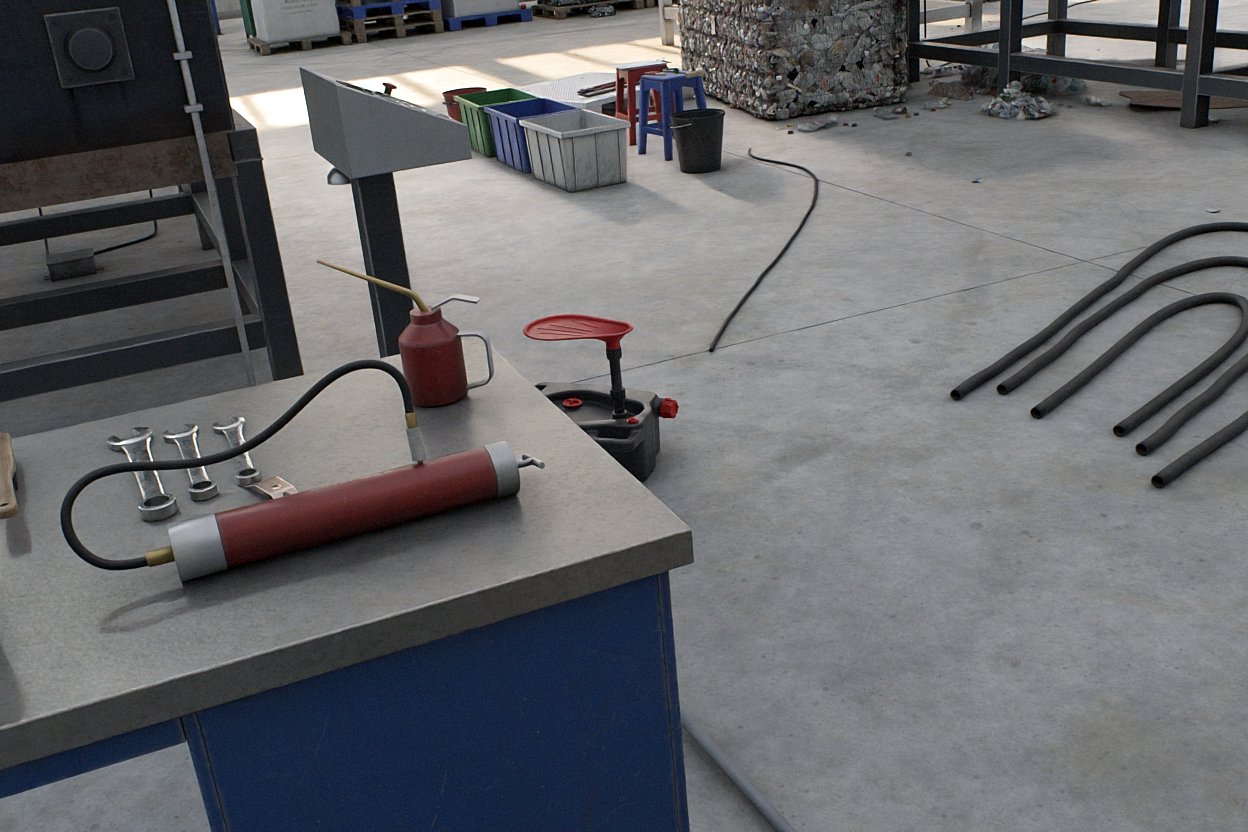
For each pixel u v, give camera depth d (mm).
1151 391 3516
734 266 5017
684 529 1227
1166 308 4031
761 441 3439
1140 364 3704
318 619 1131
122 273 5798
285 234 6231
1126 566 2679
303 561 1236
